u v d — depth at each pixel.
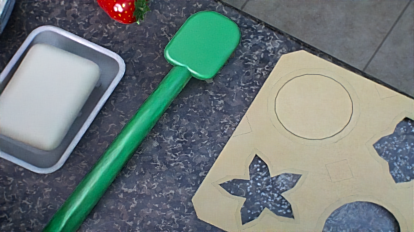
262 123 0.541
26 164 0.511
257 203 0.536
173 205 0.531
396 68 1.522
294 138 0.541
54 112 0.501
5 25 0.524
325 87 0.550
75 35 0.532
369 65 1.519
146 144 0.539
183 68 0.510
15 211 0.522
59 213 0.504
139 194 0.531
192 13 0.561
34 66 0.506
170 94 0.507
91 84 0.513
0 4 0.505
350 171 0.539
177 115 0.544
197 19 0.512
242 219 0.533
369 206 0.541
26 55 0.512
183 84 0.513
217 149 0.541
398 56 1.528
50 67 0.507
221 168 0.532
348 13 1.539
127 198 0.530
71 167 0.531
